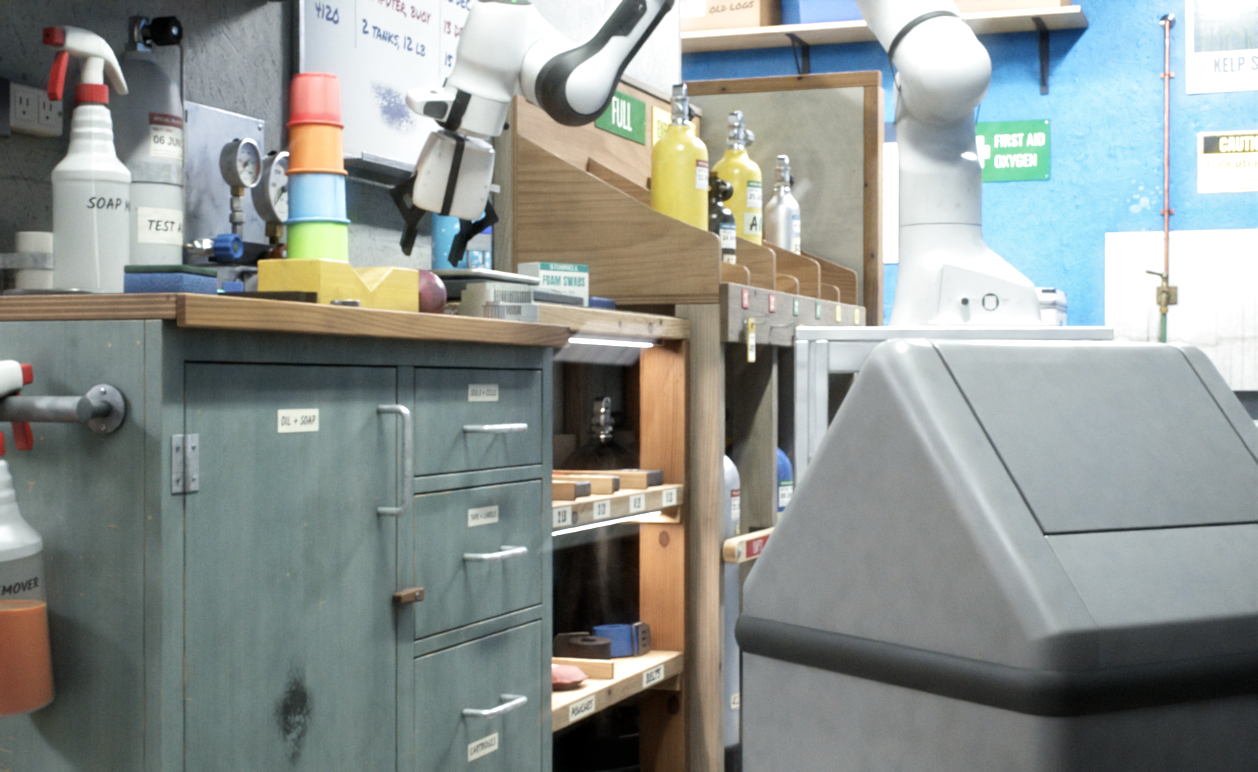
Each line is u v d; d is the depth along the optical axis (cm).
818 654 139.3
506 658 249.8
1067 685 119.3
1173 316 616.9
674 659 334.5
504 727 249.2
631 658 330.9
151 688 173.6
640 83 423.1
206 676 180.5
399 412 213.1
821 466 140.1
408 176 316.4
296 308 191.2
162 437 173.3
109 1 243.0
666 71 460.2
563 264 318.8
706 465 344.2
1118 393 141.0
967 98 233.9
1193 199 615.0
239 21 273.1
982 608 124.6
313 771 200.4
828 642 138.4
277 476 193.1
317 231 251.3
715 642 343.7
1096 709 120.5
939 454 128.9
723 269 363.2
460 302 275.3
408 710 221.9
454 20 340.4
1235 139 610.1
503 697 247.5
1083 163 627.2
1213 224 612.8
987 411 132.5
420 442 224.9
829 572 139.2
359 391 210.1
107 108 234.3
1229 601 128.9
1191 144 615.2
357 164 299.3
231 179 256.2
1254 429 145.4
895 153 648.6
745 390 381.0
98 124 212.4
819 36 643.3
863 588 135.7
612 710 368.6
